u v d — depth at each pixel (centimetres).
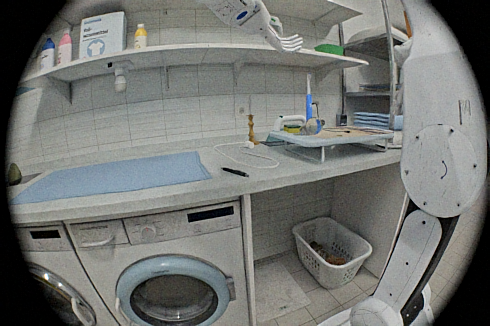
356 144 97.8
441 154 22.1
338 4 89.1
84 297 56.2
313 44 121.9
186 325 69.9
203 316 72.0
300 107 130.0
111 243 55.2
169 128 107.4
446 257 109.3
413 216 30.3
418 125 25.3
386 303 35.0
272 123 126.4
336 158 76.3
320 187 152.0
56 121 83.6
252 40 109.3
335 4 89.7
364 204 126.8
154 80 98.4
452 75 17.9
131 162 85.9
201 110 110.7
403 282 31.4
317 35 121.1
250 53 90.4
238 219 67.6
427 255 26.9
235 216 67.0
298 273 131.9
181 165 76.2
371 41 104.5
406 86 25.8
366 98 148.5
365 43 110.4
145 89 98.0
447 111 20.1
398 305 31.7
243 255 72.8
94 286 57.4
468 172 18.0
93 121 92.2
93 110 90.8
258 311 100.8
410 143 27.2
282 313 98.2
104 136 96.2
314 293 112.7
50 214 39.9
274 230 147.7
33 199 44.2
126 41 87.5
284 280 123.4
